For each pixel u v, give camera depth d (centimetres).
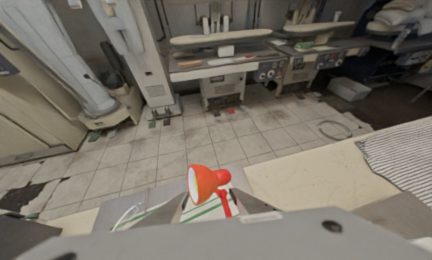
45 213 117.8
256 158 149.1
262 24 217.0
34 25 104.5
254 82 281.1
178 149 162.5
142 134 183.4
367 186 36.4
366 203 33.5
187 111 217.0
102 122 157.6
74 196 127.3
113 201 31.4
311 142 161.9
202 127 188.8
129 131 188.7
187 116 207.7
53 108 147.3
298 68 200.5
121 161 153.4
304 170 40.4
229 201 30.2
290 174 39.7
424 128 42.9
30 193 131.7
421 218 26.8
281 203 34.3
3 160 146.0
